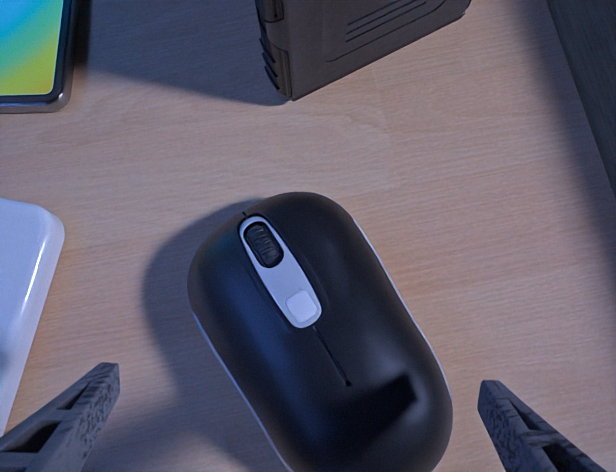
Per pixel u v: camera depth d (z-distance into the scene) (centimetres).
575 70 19.6
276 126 19.0
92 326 17.5
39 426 9.6
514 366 16.8
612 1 20.3
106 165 18.8
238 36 19.9
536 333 17.1
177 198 18.5
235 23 20.1
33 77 19.0
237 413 16.7
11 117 19.3
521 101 19.0
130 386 17.0
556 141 18.6
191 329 17.4
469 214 18.1
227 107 19.2
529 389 16.7
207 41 19.9
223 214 18.3
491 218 18.0
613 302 17.2
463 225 18.0
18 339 16.6
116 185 18.6
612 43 19.9
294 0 13.5
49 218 17.4
